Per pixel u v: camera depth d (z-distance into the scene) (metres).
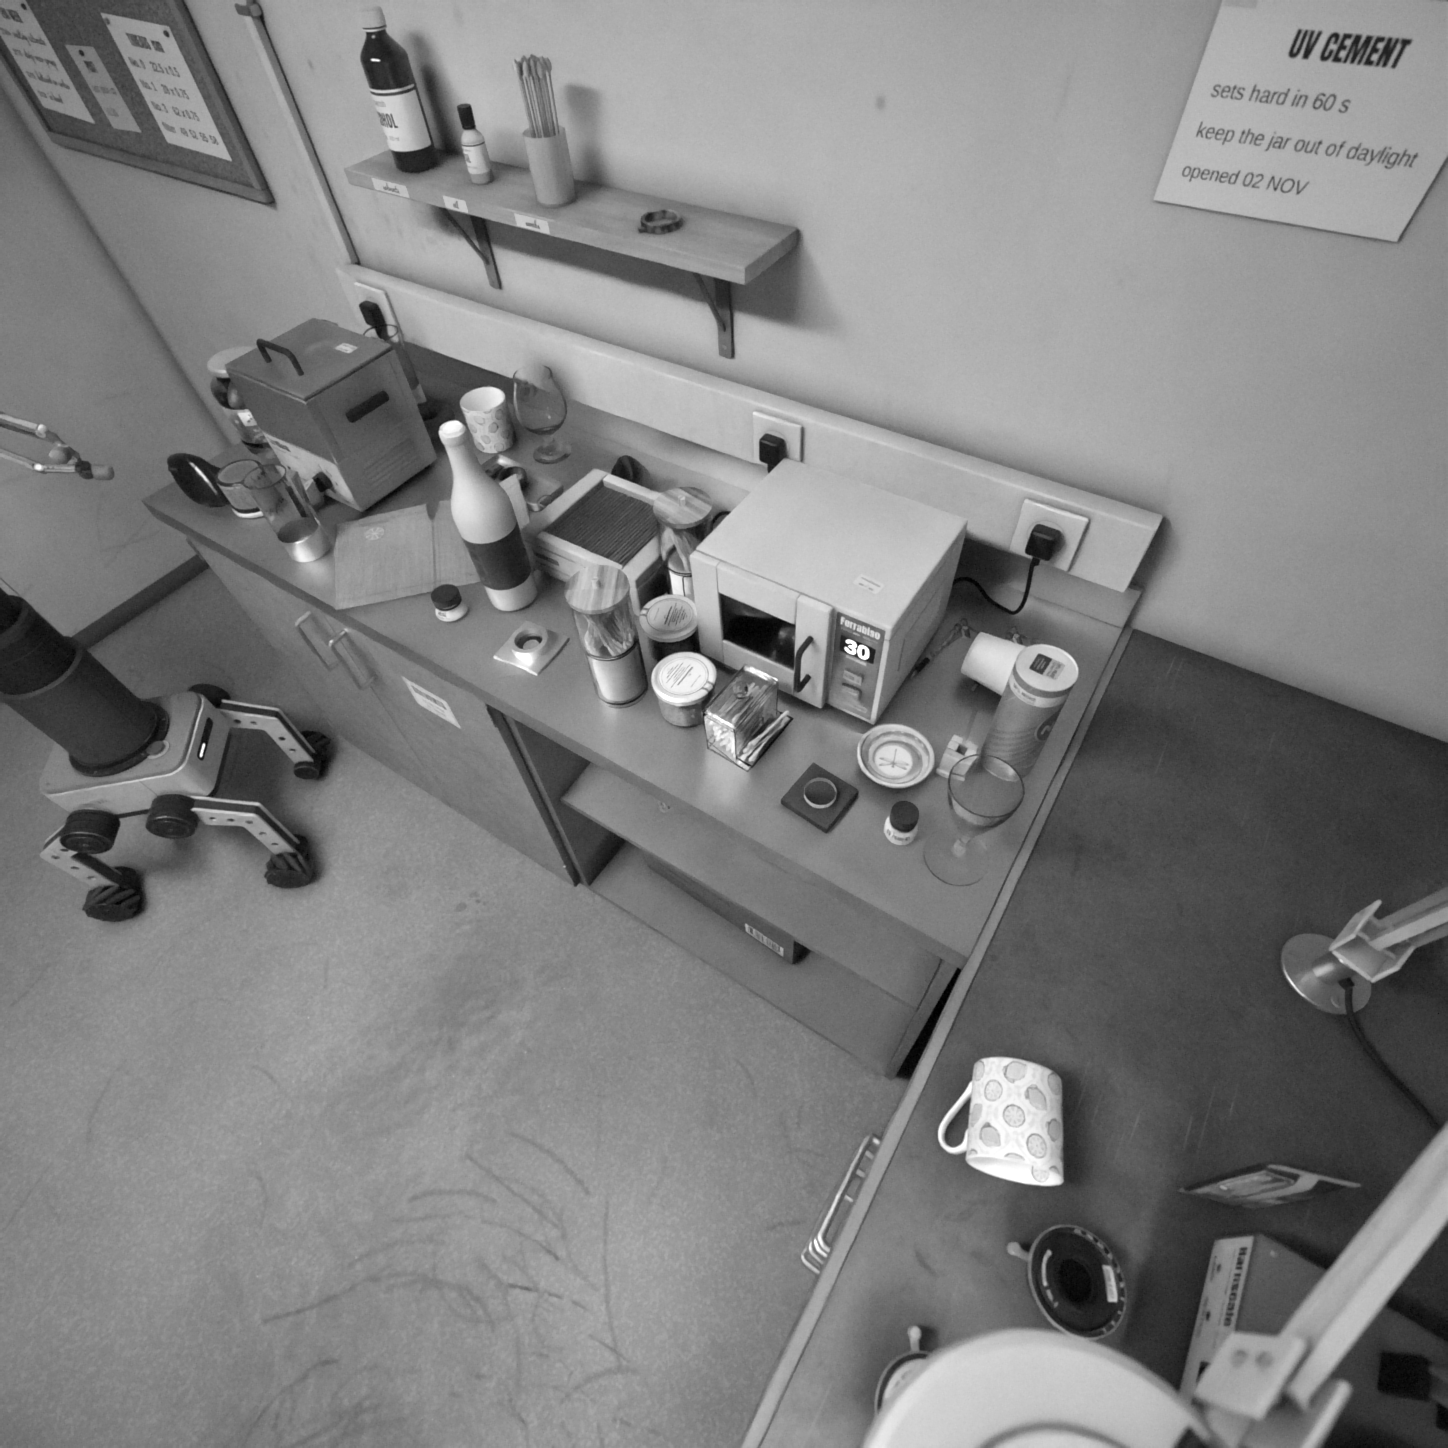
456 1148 1.500
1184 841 0.885
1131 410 0.885
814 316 1.022
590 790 1.433
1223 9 0.626
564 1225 1.417
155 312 2.091
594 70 0.953
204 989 1.708
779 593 0.886
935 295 0.916
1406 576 0.849
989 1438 0.331
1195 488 0.907
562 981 1.688
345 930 1.778
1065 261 0.817
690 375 1.170
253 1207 1.453
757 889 1.302
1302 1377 0.315
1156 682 1.025
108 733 1.525
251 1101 1.565
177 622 2.412
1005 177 0.794
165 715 1.650
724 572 0.914
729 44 0.849
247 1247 1.415
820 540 0.932
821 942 1.243
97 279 2.010
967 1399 0.338
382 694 1.453
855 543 0.927
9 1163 1.514
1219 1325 0.583
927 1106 0.730
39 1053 1.638
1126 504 0.951
